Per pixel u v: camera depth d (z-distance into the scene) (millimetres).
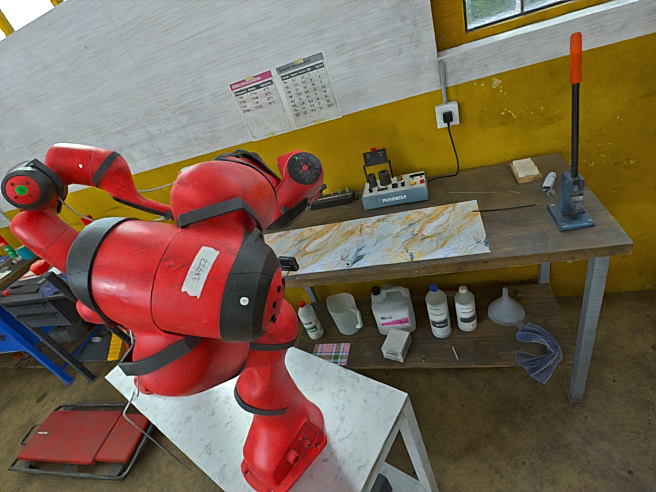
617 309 1667
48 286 1867
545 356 1357
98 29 1464
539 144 1390
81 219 2080
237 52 1411
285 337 623
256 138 1630
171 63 1493
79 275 316
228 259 323
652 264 1608
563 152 1389
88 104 1700
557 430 1346
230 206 360
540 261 992
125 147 1815
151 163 1845
